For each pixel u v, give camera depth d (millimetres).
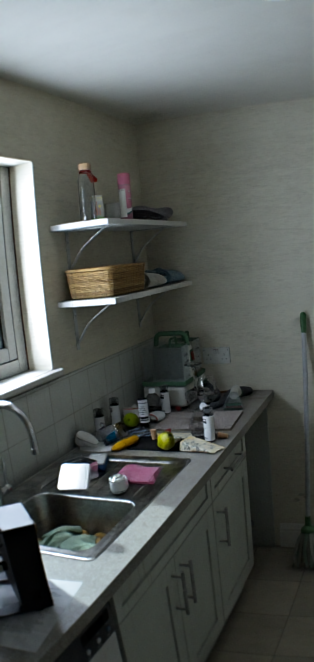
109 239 2678
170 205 2995
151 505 1683
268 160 2807
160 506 1671
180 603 1737
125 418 2493
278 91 2543
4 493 1696
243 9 1540
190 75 2194
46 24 1476
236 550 2385
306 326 2868
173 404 2763
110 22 1544
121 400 2700
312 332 2863
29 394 2014
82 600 1169
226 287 2966
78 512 1785
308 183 2764
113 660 1293
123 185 2451
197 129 2893
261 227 2867
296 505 3015
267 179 2822
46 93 2171
